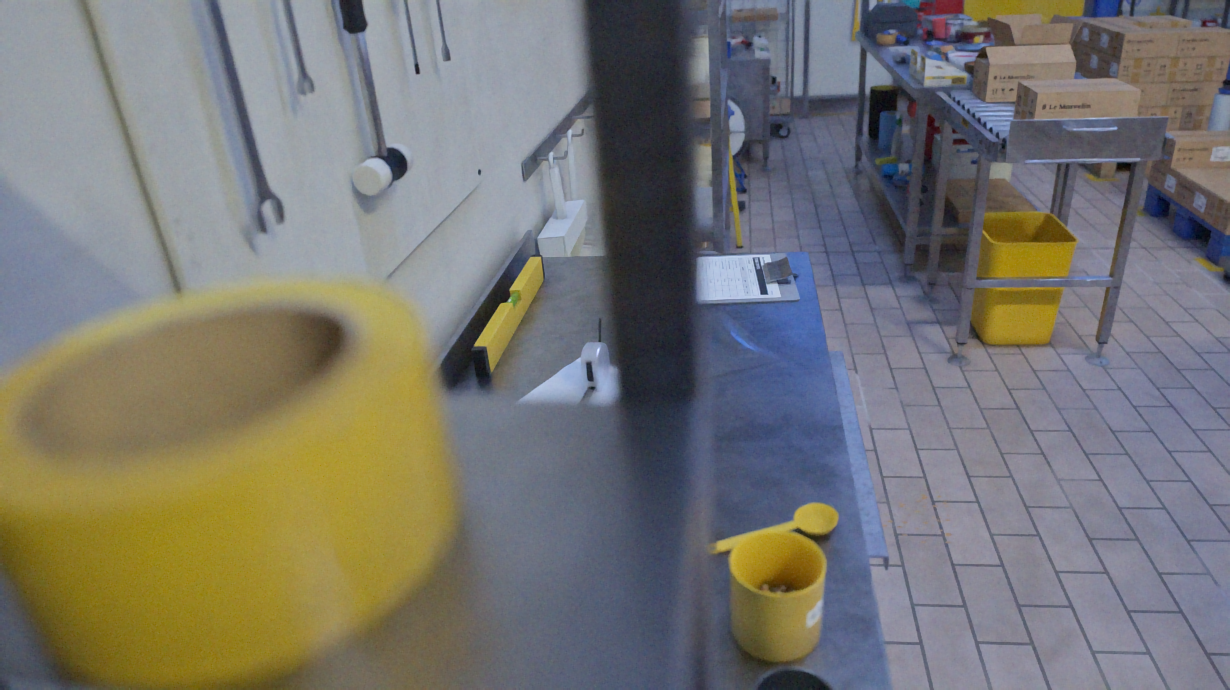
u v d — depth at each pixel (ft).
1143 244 12.397
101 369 0.682
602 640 0.566
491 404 0.868
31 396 0.610
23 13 1.680
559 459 0.767
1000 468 7.755
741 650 2.418
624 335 0.827
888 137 15.323
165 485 0.489
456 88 4.228
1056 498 7.292
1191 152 12.605
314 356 0.756
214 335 0.750
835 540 2.817
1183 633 5.806
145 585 0.502
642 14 0.679
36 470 0.516
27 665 0.578
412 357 0.618
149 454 0.522
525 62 5.737
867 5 15.385
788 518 2.943
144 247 2.063
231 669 0.547
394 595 0.614
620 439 0.789
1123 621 5.967
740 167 17.062
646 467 0.745
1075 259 12.072
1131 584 6.286
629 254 0.784
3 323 1.646
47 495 0.489
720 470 3.237
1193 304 10.469
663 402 0.844
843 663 2.342
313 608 0.559
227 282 2.338
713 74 8.124
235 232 2.375
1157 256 11.948
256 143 2.325
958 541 6.912
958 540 6.923
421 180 3.772
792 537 2.454
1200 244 12.236
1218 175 12.256
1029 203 11.600
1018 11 22.456
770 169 17.552
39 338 1.738
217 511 0.497
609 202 0.762
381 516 0.586
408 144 3.623
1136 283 11.170
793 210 15.047
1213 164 12.636
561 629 0.578
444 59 3.845
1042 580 6.420
